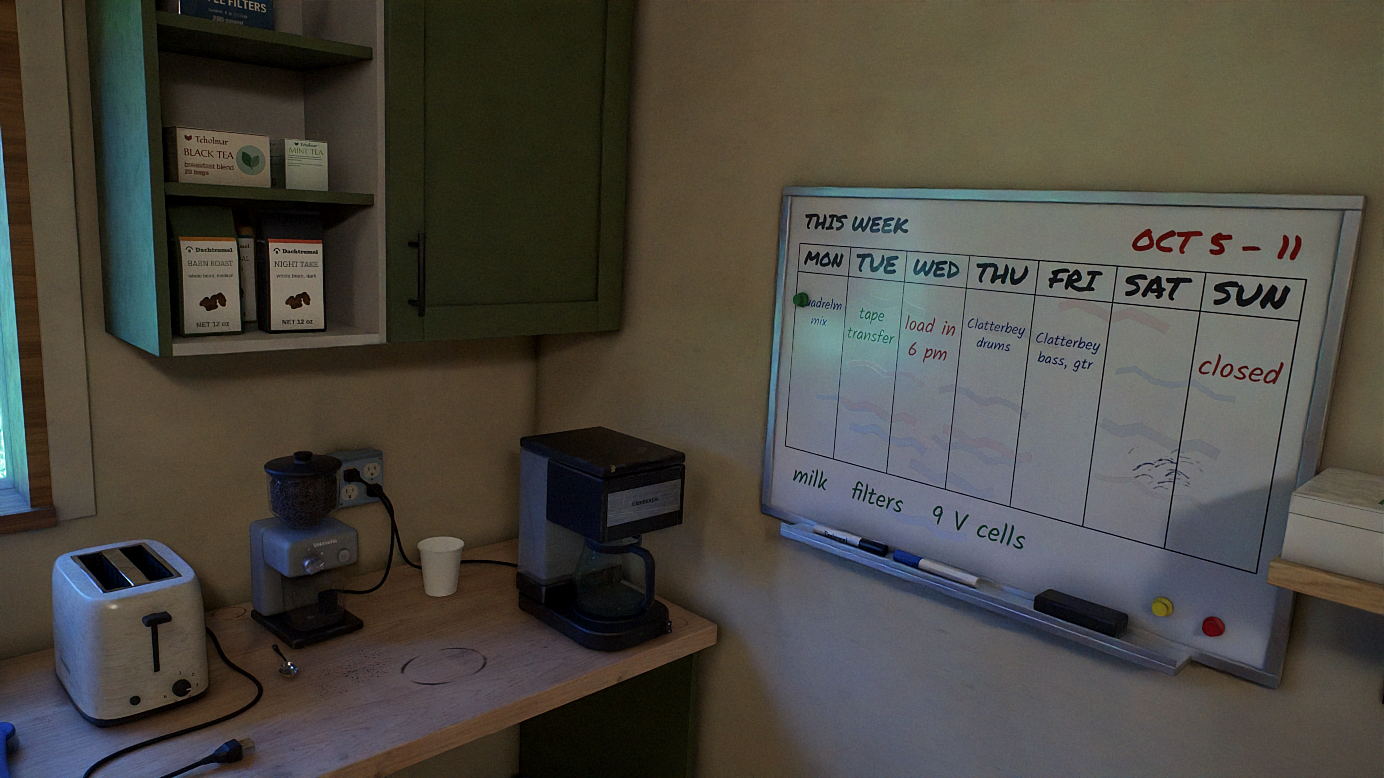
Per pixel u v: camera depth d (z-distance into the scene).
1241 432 1.103
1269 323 1.072
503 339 2.078
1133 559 1.206
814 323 1.544
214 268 1.408
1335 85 1.017
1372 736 1.046
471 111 1.587
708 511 1.784
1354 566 0.885
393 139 1.491
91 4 1.415
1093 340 1.218
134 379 1.577
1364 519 0.876
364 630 1.661
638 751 1.944
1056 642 1.304
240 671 1.486
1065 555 1.271
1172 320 1.146
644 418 1.894
